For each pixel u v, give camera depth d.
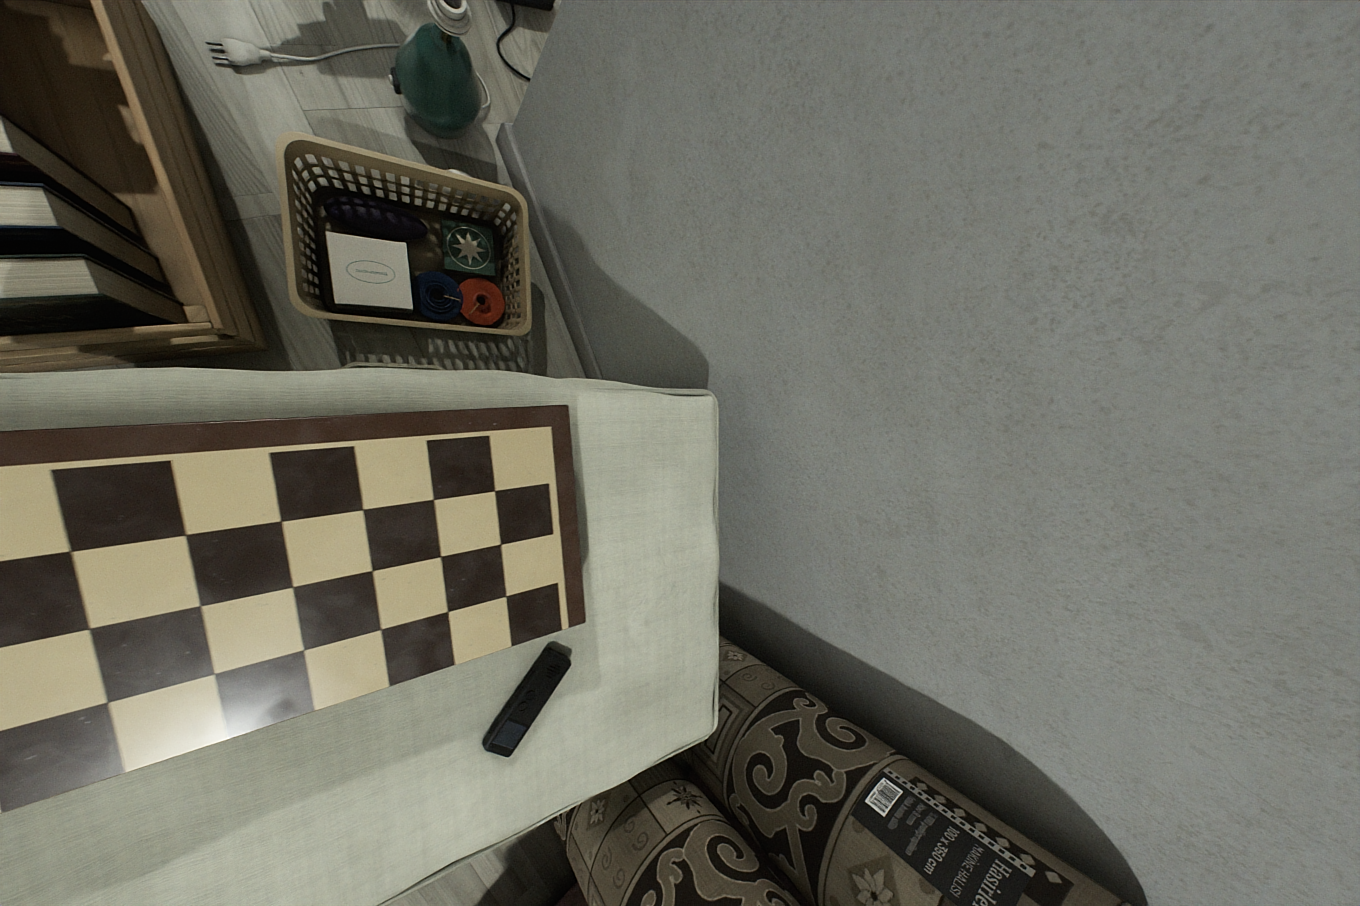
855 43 0.336
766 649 0.905
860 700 0.708
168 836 0.324
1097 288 0.286
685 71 0.469
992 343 0.347
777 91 0.399
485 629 0.362
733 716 0.701
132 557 0.252
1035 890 0.419
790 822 0.565
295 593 0.293
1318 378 0.233
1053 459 0.347
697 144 0.498
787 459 0.602
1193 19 0.218
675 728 0.569
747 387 0.606
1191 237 0.247
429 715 0.403
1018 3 0.262
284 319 0.741
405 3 0.790
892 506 0.493
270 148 0.713
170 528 0.259
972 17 0.280
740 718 0.692
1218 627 0.309
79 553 0.241
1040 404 0.339
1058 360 0.318
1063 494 0.352
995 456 0.381
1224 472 0.275
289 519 0.288
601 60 0.564
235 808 0.338
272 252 0.726
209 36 0.666
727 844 0.609
